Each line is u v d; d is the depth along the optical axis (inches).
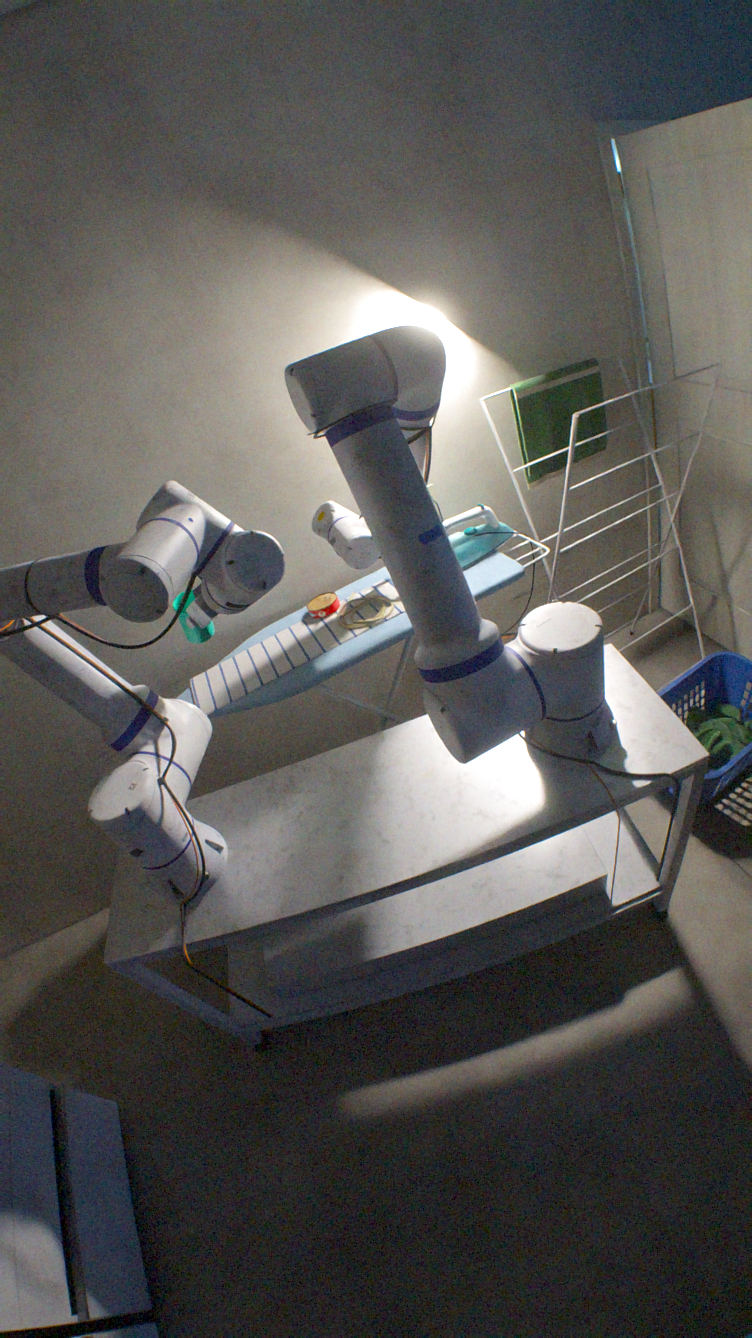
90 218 37.88
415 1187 43.13
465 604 34.14
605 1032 49.24
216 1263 40.42
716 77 43.06
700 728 70.40
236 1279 38.75
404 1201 42.26
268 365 52.27
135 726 42.41
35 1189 36.55
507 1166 42.20
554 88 41.52
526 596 82.25
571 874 52.69
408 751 48.25
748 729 66.32
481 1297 32.85
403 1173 44.60
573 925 52.62
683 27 38.08
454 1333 30.74
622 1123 41.52
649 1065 44.81
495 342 58.83
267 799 49.47
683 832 43.58
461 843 39.47
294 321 50.52
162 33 29.28
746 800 62.23
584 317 60.27
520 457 68.85
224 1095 56.37
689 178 42.09
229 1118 53.91
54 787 69.66
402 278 51.29
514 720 35.83
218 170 39.21
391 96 38.92
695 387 61.58
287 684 56.29
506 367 61.11
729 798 63.53
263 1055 59.40
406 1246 38.56
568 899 52.90
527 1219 37.52
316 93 37.01
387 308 52.77
